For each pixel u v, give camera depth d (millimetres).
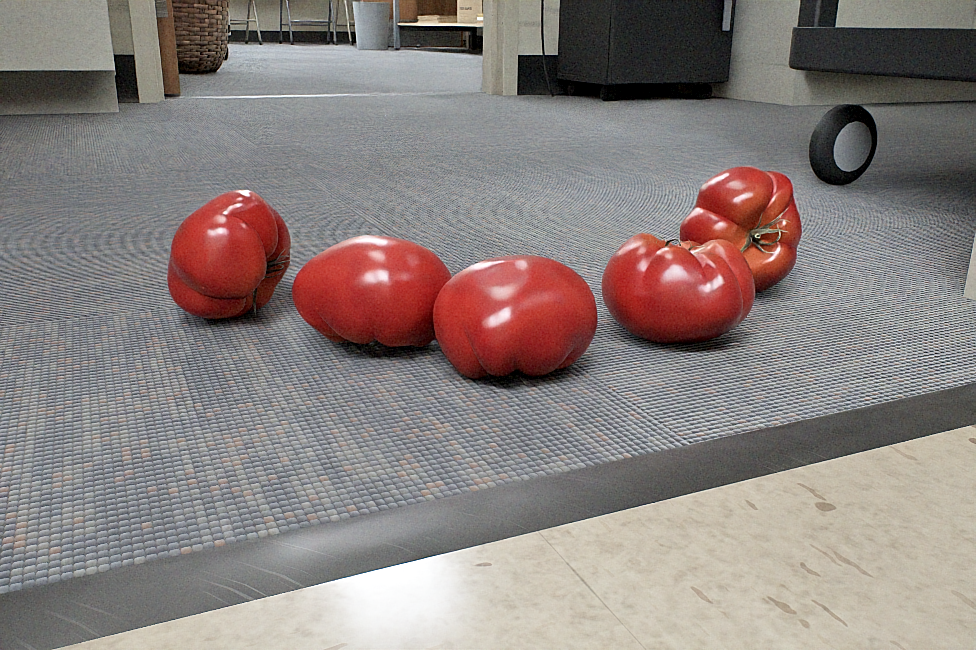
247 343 533
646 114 1987
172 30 2204
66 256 722
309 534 331
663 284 503
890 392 475
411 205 947
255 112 1899
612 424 432
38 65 1691
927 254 772
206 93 2380
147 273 677
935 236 840
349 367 498
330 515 348
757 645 278
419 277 485
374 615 290
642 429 427
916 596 304
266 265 543
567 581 309
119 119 1725
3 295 618
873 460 399
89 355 510
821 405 457
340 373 489
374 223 859
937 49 885
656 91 2604
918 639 282
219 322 569
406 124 1715
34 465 383
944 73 881
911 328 578
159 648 273
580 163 1257
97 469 381
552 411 445
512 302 447
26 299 610
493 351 444
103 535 332
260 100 2192
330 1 7809
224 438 411
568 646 276
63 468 381
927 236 840
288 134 1533
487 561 320
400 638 279
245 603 295
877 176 1184
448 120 1798
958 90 2513
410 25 6825
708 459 393
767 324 582
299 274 499
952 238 833
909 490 374
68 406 442
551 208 943
